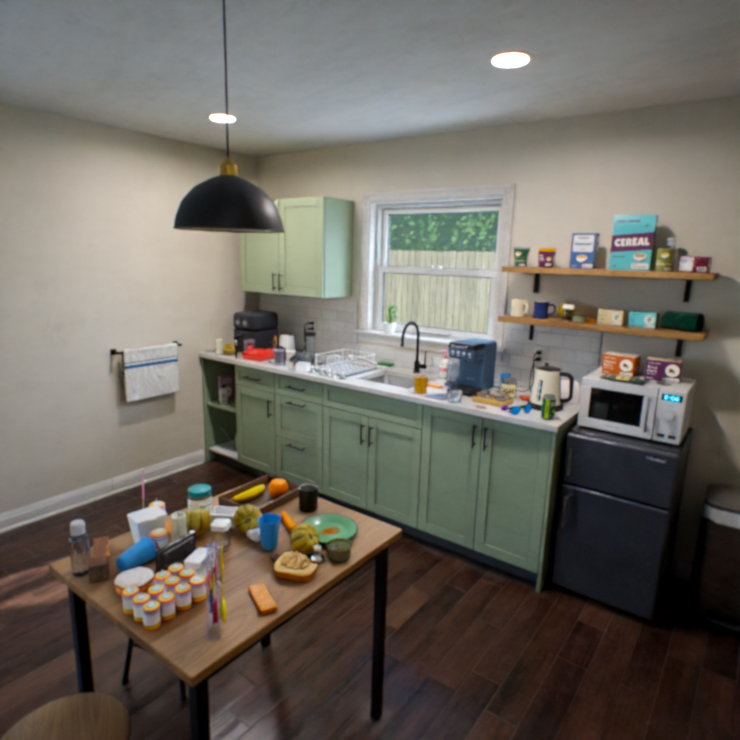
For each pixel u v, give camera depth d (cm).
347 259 386.2
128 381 364.6
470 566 297.3
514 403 291.4
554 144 295.2
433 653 231.3
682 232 265.5
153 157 363.1
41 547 305.0
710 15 166.7
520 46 194.8
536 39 188.2
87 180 331.2
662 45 190.6
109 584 149.4
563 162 293.8
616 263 272.6
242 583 151.4
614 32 180.8
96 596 144.1
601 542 258.0
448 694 209.7
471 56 205.7
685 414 244.4
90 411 354.2
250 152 414.6
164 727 192.0
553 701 207.7
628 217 266.2
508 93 250.3
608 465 250.4
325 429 348.7
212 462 434.4
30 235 310.6
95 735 136.9
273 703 203.4
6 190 297.7
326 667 221.8
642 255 265.3
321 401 347.0
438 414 294.9
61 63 225.5
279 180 422.8
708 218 258.2
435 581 282.7
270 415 379.2
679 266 254.8
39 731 137.6
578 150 288.3
